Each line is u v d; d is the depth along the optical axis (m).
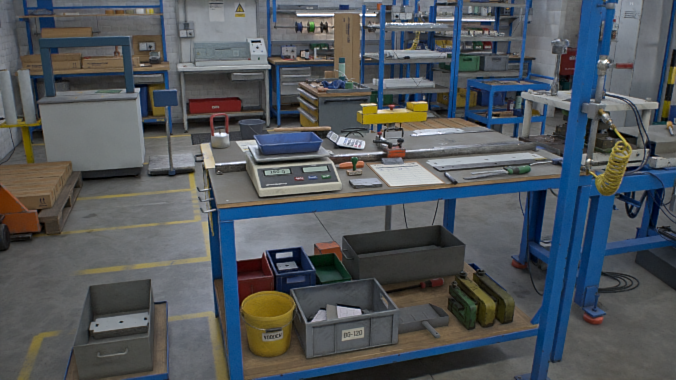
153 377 2.234
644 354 2.609
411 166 2.293
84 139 5.019
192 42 7.501
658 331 2.798
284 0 7.734
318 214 4.407
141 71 6.749
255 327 2.150
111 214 4.372
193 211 4.452
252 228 4.120
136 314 2.621
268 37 7.755
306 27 7.733
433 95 8.357
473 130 2.996
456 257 2.896
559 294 2.243
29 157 5.231
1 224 3.676
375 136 2.836
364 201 2.013
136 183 5.146
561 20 8.006
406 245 3.133
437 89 5.853
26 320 2.866
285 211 1.937
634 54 6.069
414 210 4.506
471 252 3.735
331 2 7.930
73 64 6.582
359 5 8.055
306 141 2.197
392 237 3.090
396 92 5.732
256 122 6.699
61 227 4.030
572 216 2.135
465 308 2.423
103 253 3.676
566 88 9.182
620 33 6.237
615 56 6.346
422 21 8.401
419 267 2.848
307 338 2.179
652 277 3.377
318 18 7.948
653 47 6.111
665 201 4.747
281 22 7.817
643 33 6.014
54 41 4.901
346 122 4.781
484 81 5.584
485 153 2.521
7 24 6.483
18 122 5.154
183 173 5.464
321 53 8.036
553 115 8.471
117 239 3.901
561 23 8.021
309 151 2.062
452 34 6.205
